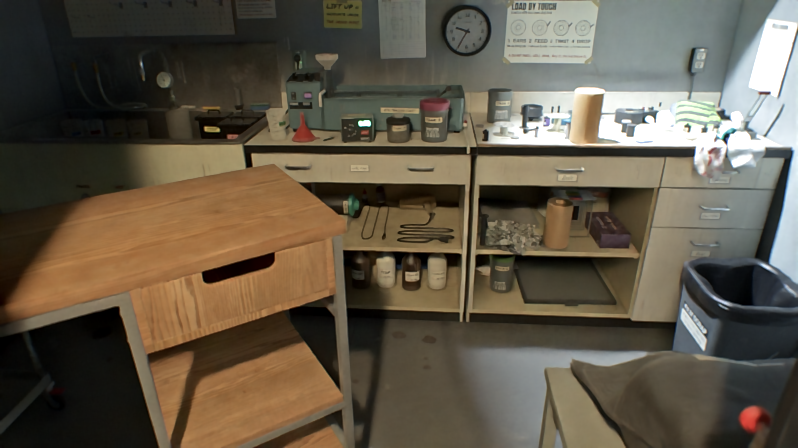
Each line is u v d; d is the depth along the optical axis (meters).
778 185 1.970
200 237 1.111
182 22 2.454
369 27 2.410
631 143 1.992
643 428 0.719
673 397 0.685
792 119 1.896
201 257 1.034
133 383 2.106
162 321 1.035
